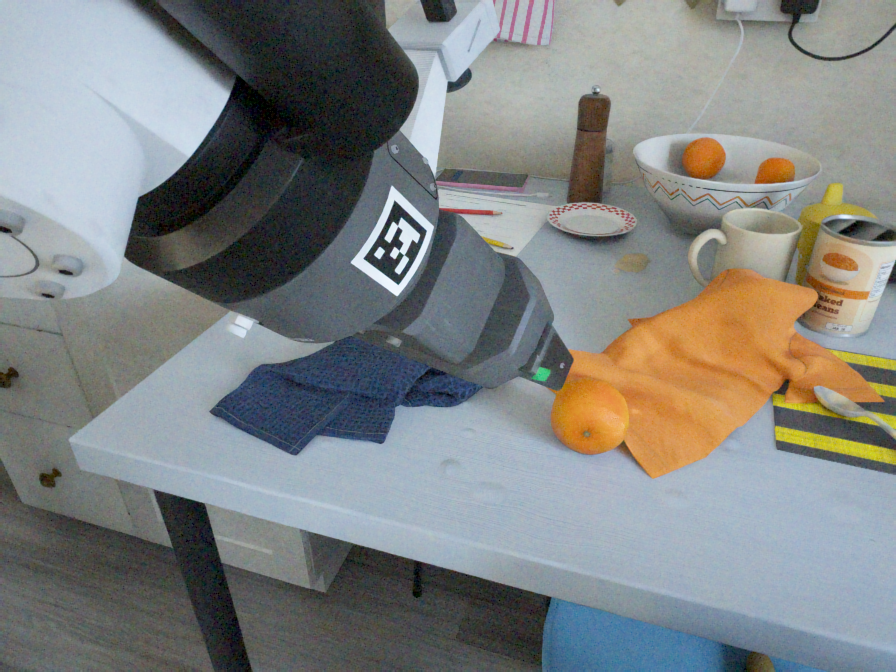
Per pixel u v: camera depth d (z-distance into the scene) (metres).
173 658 1.173
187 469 0.521
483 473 0.516
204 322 0.954
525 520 0.474
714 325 0.630
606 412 0.498
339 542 1.301
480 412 0.582
